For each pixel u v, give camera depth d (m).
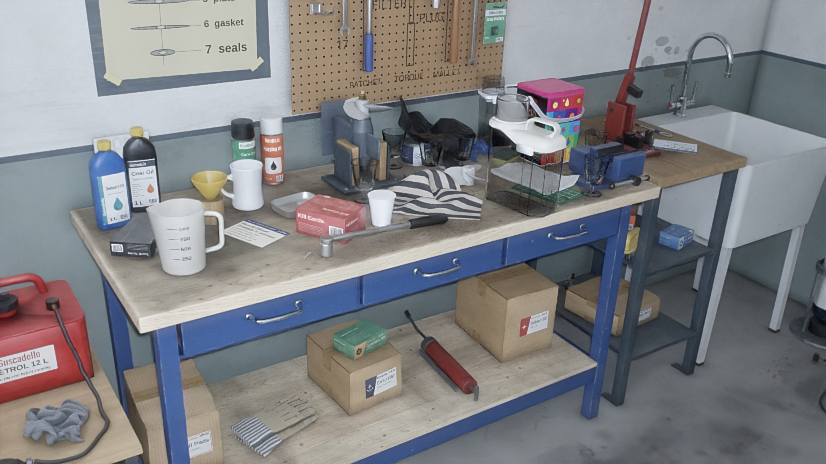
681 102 3.301
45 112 2.046
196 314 1.743
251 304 1.813
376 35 2.462
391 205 2.109
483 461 2.642
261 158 2.360
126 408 2.381
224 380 2.585
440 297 3.076
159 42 2.135
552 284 2.729
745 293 3.761
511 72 2.845
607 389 3.031
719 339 3.383
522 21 2.784
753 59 3.590
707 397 3.007
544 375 2.672
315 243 2.026
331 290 1.994
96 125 2.127
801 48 3.442
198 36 2.186
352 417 2.436
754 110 3.692
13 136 2.026
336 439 2.342
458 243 2.094
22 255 2.150
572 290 3.125
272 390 2.545
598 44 3.027
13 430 1.868
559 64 2.957
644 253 2.666
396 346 2.800
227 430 2.361
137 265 1.886
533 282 2.737
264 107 2.373
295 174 2.460
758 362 3.234
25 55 1.971
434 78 2.643
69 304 2.039
